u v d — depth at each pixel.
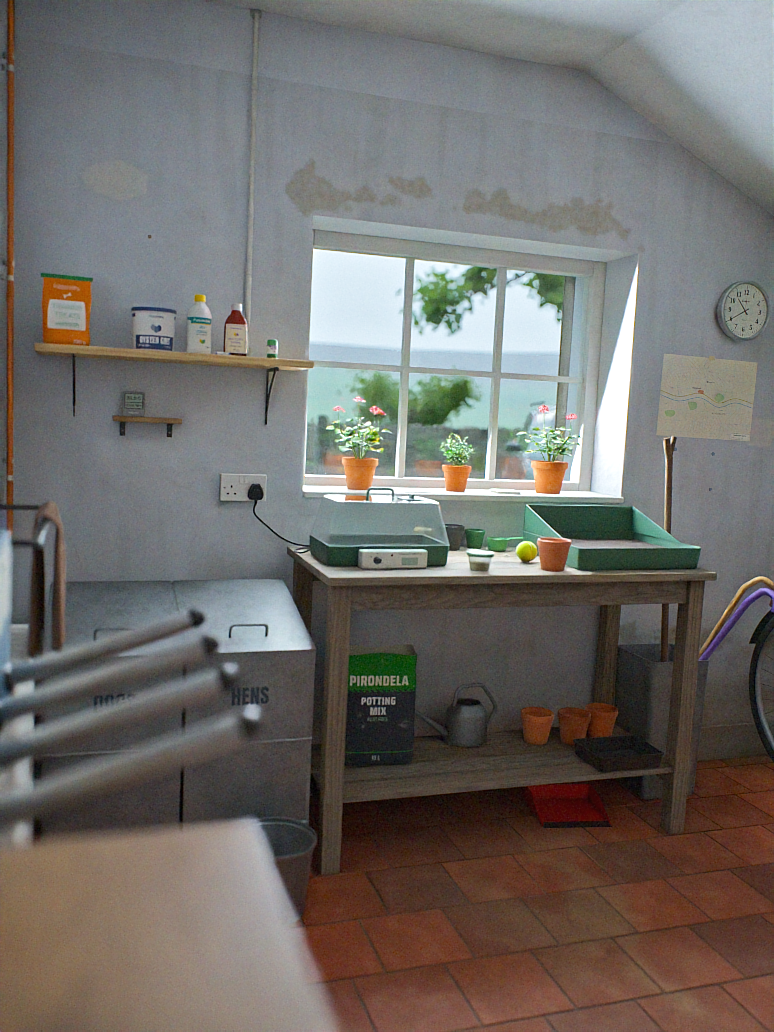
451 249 3.219
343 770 2.515
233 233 2.774
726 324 3.313
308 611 2.899
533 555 2.793
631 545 3.002
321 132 2.821
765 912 2.446
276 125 2.777
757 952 2.254
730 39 2.598
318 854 2.560
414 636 3.119
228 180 2.752
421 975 2.097
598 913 2.400
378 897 2.435
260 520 2.843
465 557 2.863
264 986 0.585
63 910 0.662
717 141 3.096
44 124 2.576
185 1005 0.563
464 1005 1.997
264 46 2.736
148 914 0.662
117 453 2.742
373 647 2.844
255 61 2.714
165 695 1.087
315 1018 0.556
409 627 3.110
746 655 3.572
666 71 2.868
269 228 2.806
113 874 0.716
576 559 2.720
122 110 2.637
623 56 2.895
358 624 3.051
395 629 3.095
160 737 2.354
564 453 3.263
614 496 3.307
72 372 2.599
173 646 1.262
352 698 2.739
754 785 3.326
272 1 2.655
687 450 3.375
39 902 0.671
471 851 2.713
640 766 2.846
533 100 3.026
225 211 2.758
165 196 2.698
